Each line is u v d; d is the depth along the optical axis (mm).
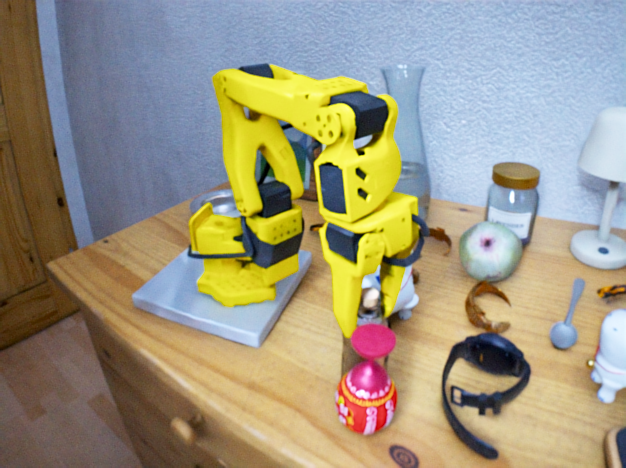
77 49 1367
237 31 862
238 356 336
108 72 1248
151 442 502
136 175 1265
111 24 1183
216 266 419
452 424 232
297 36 768
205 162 1022
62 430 966
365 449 230
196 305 389
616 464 159
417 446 226
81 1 1286
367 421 224
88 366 1256
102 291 437
